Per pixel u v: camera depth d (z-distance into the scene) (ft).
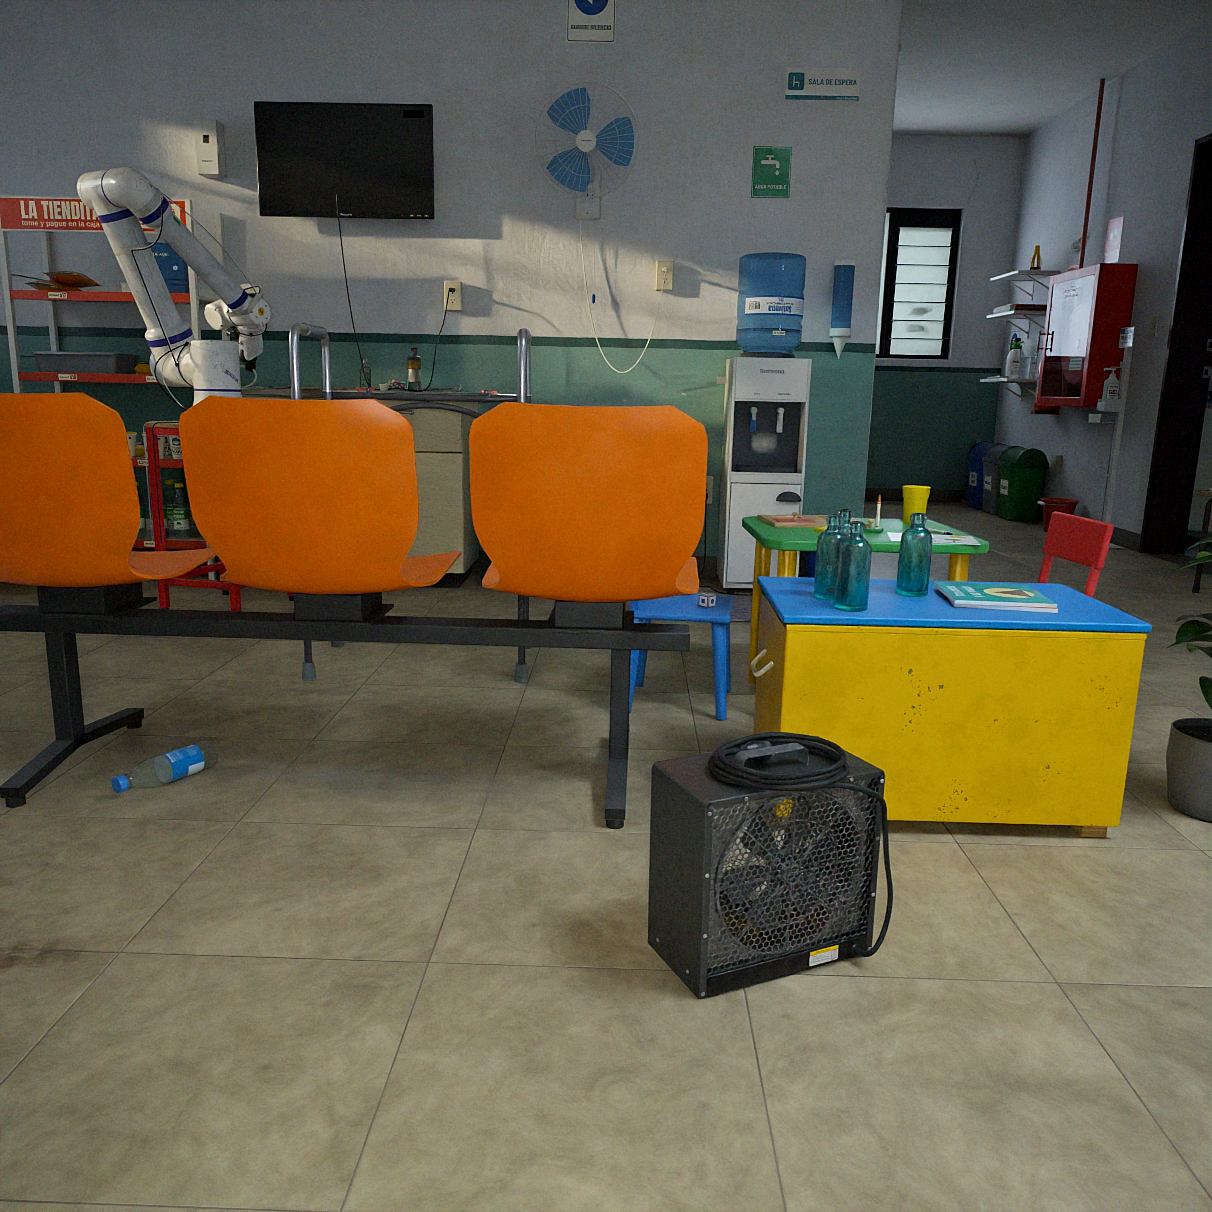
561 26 13.359
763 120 13.548
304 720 8.273
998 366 25.392
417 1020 4.406
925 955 5.005
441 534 13.442
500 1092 3.969
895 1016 4.509
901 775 6.267
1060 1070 4.171
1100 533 8.463
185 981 4.656
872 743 6.226
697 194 13.767
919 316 25.407
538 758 7.538
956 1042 4.337
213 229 14.017
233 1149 3.646
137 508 6.179
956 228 24.858
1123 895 5.652
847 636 6.083
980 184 24.477
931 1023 4.465
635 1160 3.635
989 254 24.819
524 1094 3.961
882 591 6.853
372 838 6.160
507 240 13.958
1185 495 17.990
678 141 13.627
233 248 14.065
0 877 5.582
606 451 5.847
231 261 14.104
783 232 13.851
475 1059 4.160
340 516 6.079
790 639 6.096
